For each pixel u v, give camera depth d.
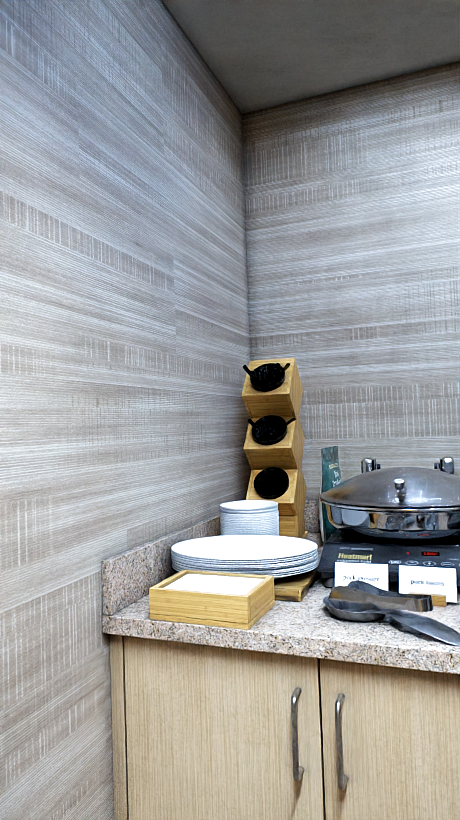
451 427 1.687
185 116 1.522
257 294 1.915
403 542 1.239
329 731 0.936
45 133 0.983
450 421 1.688
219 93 1.764
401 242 1.751
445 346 1.698
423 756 0.883
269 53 1.636
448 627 0.918
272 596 1.086
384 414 1.757
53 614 0.946
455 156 1.700
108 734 1.074
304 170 1.867
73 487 1.010
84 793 1.000
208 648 1.016
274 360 1.722
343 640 0.908
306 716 0.950
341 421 1.804
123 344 1.185
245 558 1.150
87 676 1.023
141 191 1.284
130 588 1.130
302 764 0.951
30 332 0.926
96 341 1.096
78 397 1.035
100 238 1.124
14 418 0.883
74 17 1.077
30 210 0.939
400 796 0.894
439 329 1.705
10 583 0.860
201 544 1.331
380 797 0.904
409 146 1.749
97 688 1.049
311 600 1.117
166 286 1.376
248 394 1.652
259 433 1.626
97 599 1.061
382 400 1.760
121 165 1.210
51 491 0.955
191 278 1.511
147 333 1.280
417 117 1.742
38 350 0.941
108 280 1.144
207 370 1.581
